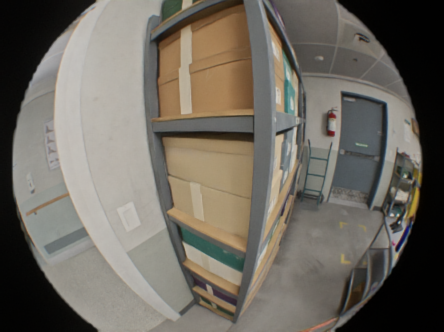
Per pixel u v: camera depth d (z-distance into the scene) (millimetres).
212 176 418
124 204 455
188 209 530
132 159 465
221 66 294
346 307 351
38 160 765
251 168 337
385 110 1185
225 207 419
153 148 475
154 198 565
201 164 430
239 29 238
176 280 732
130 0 207
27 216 452
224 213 429
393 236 348
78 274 854
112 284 963
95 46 237
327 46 872
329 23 464
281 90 413
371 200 1730
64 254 962
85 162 320
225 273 550
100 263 1192
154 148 474
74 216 1246
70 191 311
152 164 510
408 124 683
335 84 1693
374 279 296
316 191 2239
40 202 775
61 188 1097
